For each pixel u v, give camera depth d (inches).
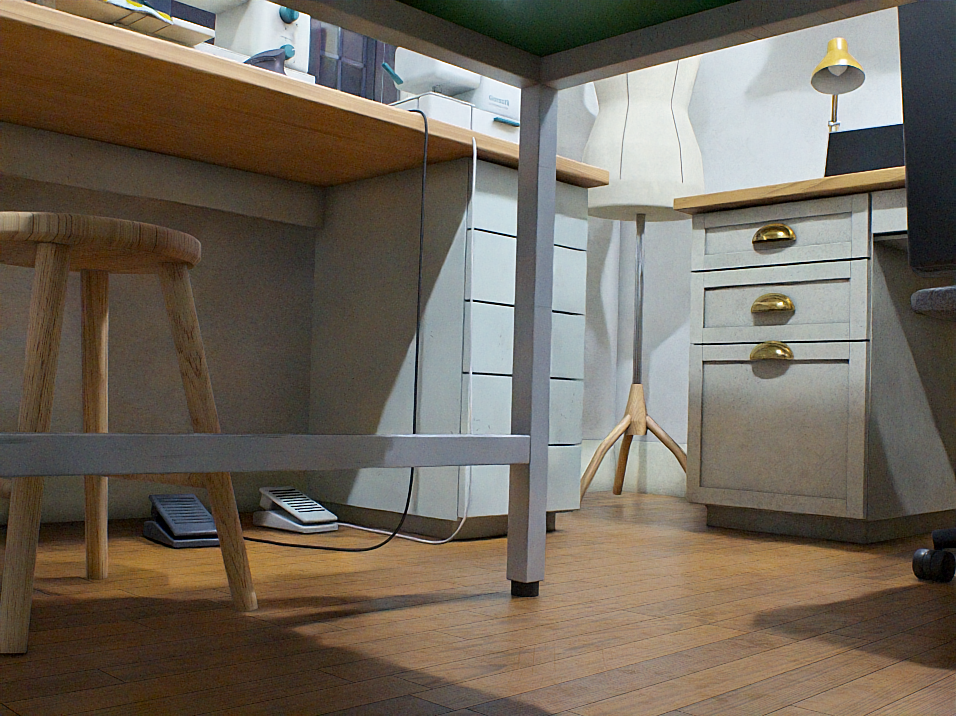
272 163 80.21
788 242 84.88
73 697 33.52
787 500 83.47
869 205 79.99
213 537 69.10
